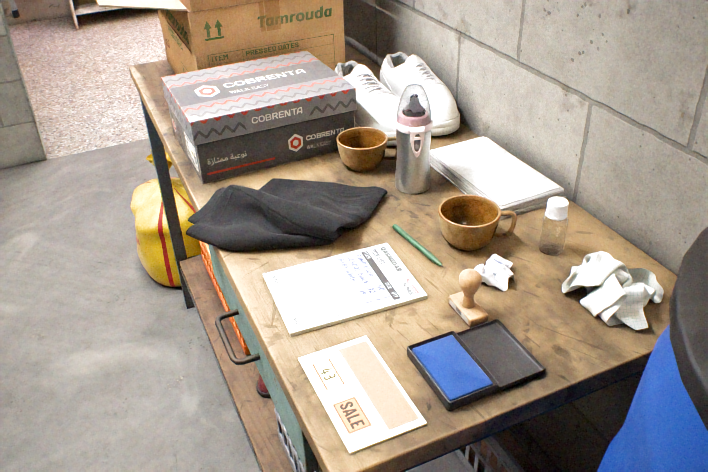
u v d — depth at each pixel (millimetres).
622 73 1021
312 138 1348
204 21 1430
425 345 886
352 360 881
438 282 1019
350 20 1920
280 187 1268
